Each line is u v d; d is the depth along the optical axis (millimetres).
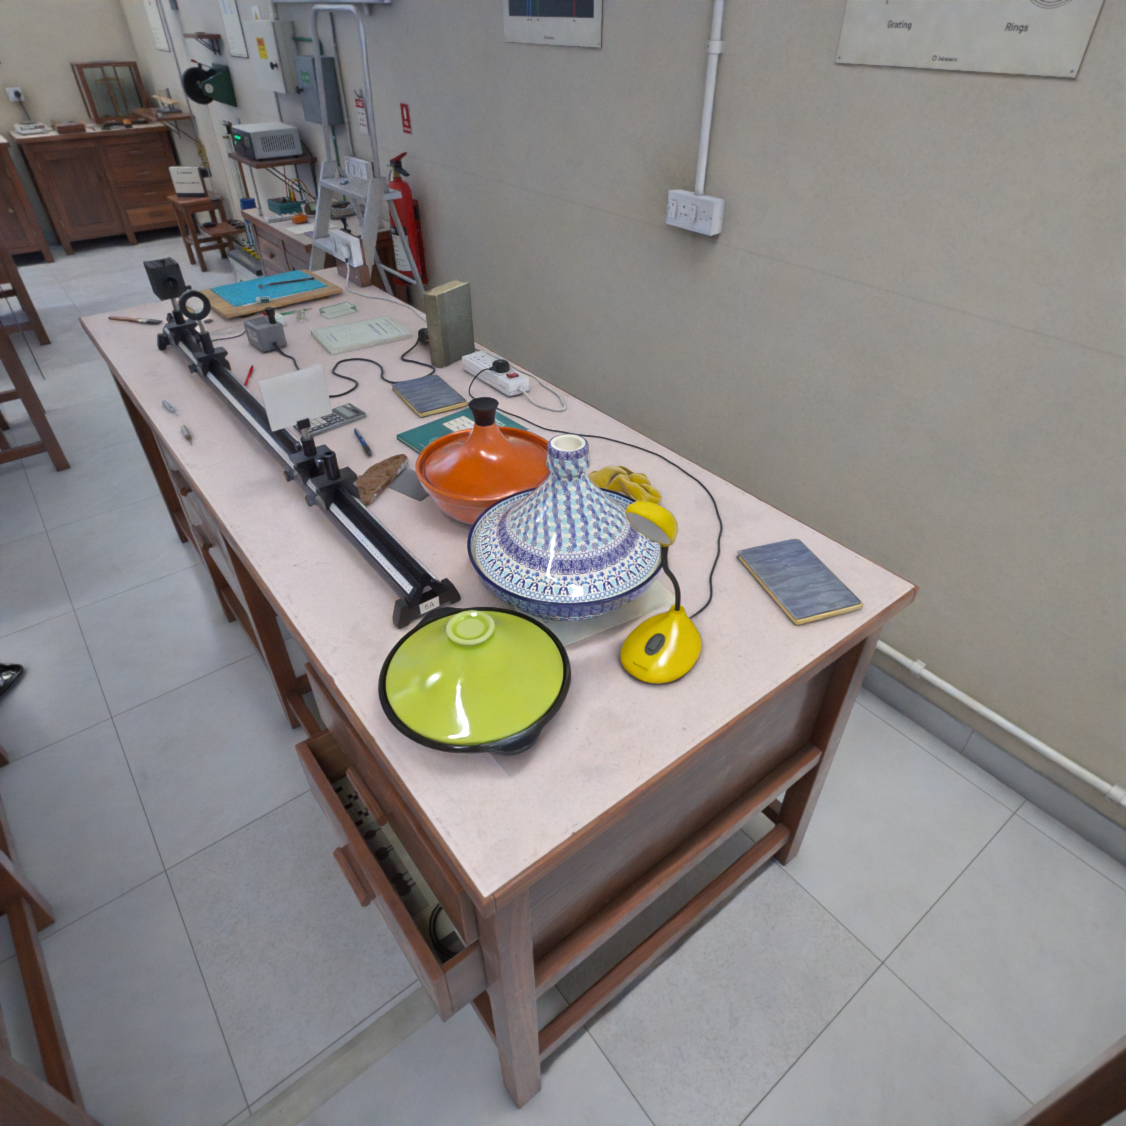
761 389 2096
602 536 1099
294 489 1492
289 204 3612
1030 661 1756
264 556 1313
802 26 1612
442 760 960
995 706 1880
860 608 1188
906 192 1570
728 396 2208
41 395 3871
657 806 1158
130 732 2089
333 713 1188
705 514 1413
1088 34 1234
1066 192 1345
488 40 2460
